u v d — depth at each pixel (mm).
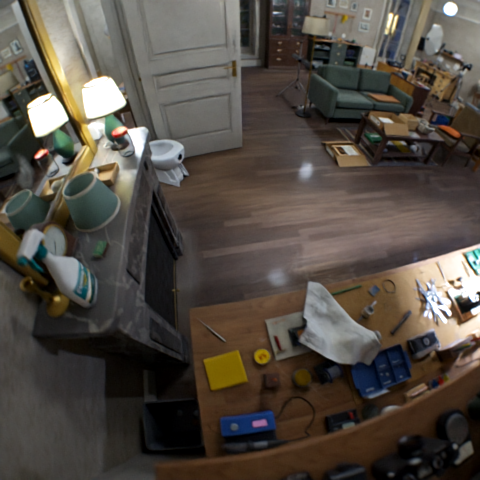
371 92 3149
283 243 1944
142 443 922
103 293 584
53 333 508
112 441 702
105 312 553
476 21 2849
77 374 656
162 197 1453
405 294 842
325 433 582
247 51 5053
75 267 504
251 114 3349
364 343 670
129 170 897
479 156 2593
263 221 2082
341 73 2908
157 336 937
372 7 3948
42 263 536
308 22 2145
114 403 824
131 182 850
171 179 2367
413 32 4279
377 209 2173
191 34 1579
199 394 665
